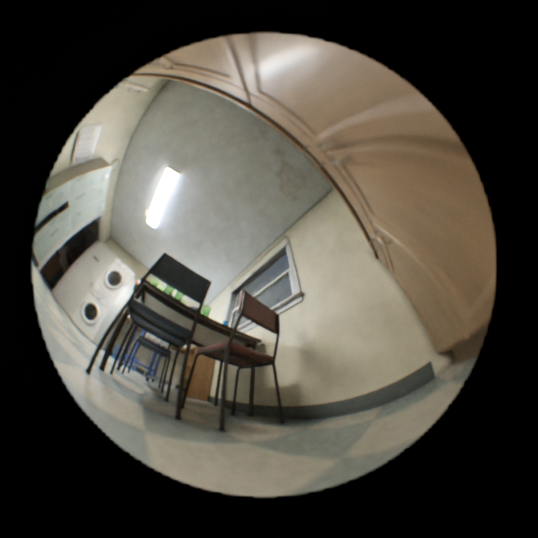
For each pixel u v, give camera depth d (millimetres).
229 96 301
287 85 129
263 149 1587
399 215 247
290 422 455
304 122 265
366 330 639
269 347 1175
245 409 828
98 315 1108
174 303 918
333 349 735
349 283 930
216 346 702
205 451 94
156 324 584
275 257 2294
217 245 2591
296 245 1858
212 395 1249
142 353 1802
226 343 663
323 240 1457
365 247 958
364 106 78
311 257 1469
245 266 2883
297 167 1735
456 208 51
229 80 167
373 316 650
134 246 2584
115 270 1780
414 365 285
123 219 2119
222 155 1628
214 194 2007
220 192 1991
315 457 79
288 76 96
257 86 172
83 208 783
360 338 640
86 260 1470
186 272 801
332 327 843
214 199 2059
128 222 2182
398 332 468
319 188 1908
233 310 2381
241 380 1129
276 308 1401
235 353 722
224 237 2488
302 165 1710
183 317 1039
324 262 1271
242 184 1922
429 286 235
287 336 1105
